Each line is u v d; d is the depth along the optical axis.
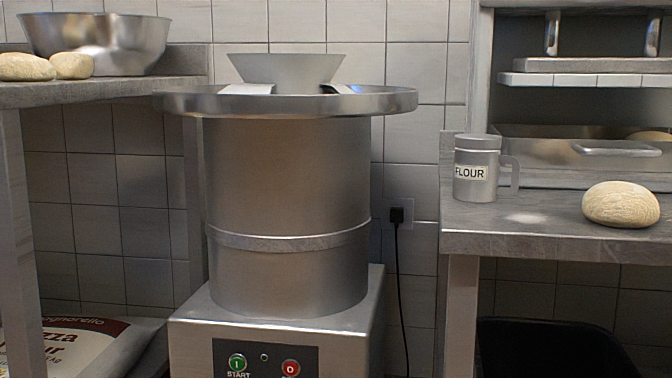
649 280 1.455
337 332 1.032
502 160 0.900
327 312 1.092
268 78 1.058
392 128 1.486
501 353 1.214
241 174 1.031
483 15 1.056
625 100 1.253
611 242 0.730
